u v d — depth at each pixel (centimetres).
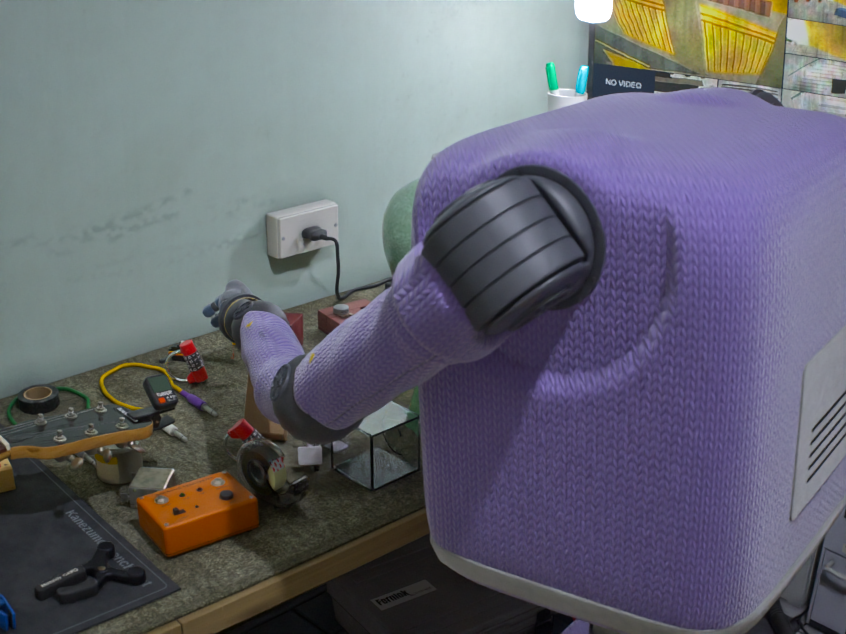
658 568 98.1
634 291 92.4
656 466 95.0
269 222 183.4
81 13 150.7
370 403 106.0
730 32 207.6
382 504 137.1
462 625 168.8
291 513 134.9
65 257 161.3
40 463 143.0
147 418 133.9
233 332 140.5
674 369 91.1
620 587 101.3
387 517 134.6
